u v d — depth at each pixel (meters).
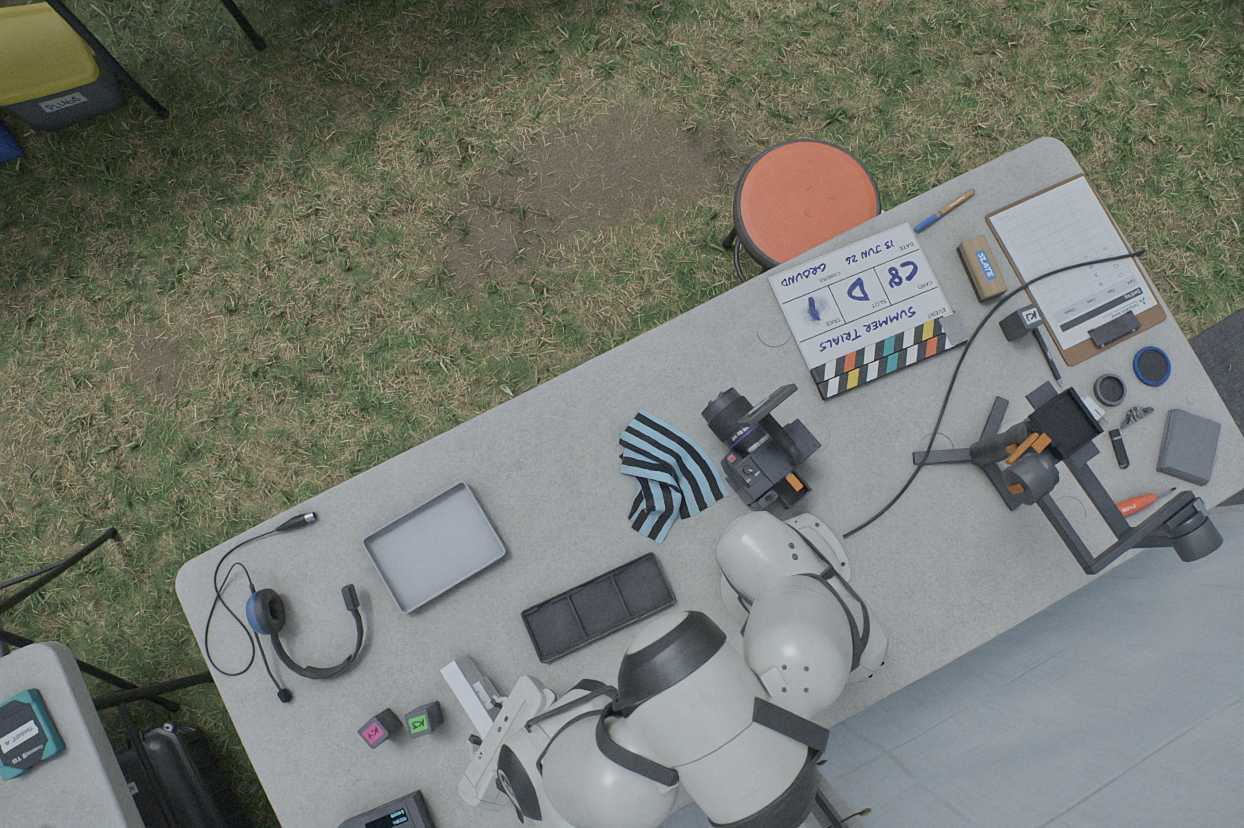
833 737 1.541
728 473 1.303
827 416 1.368
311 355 2.138
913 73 2.262
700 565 1.332
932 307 1.391
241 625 1.312
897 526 1.343
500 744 1.135
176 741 1.836
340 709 1.297
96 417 2.112
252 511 2.079
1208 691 0.947
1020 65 2.270
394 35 2.272
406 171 2.212
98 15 2.257
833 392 1.358
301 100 2.232
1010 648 1.521
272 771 1.282
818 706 0.710
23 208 2.195
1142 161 2.231
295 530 1.337
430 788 1.281
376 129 2.217
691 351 1.383
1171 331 1.393
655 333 1.388
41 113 2.155
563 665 1.308
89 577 2.043
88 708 1.316
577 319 2.155
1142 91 2.263
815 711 0.714
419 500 1.345
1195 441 1.345
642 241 2.187
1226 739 0.830
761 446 1.249
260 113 2.237
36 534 2.067
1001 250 1.412
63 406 2.116
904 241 1.407
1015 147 2.232
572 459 1.356
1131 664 1.151
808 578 0.861
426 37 2.268
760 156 1.740
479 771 1.156
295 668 1.284
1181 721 0.914
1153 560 1.559
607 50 2.266
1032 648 1.456
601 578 1.315
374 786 1.280
